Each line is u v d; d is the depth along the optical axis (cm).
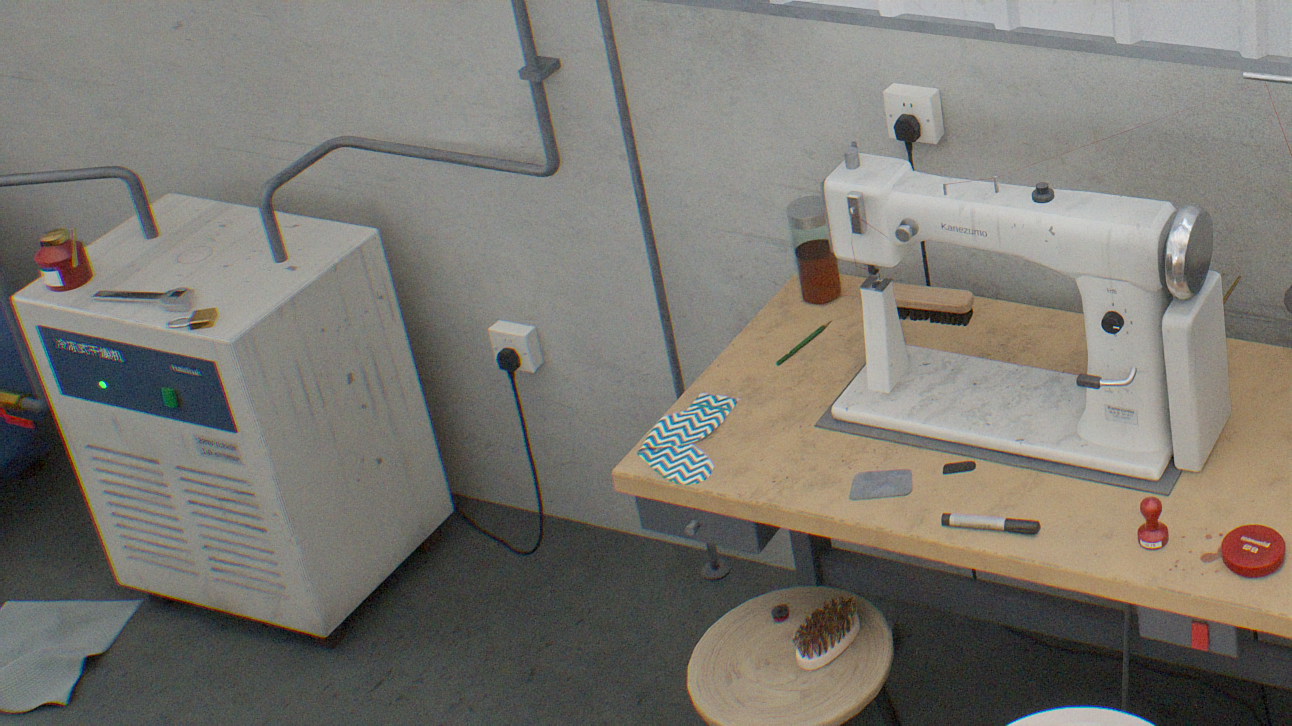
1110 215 263.9
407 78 352.2
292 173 347.9
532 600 370.8
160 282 344.4
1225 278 307.7
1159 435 275.6
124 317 335.0
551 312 366.2
